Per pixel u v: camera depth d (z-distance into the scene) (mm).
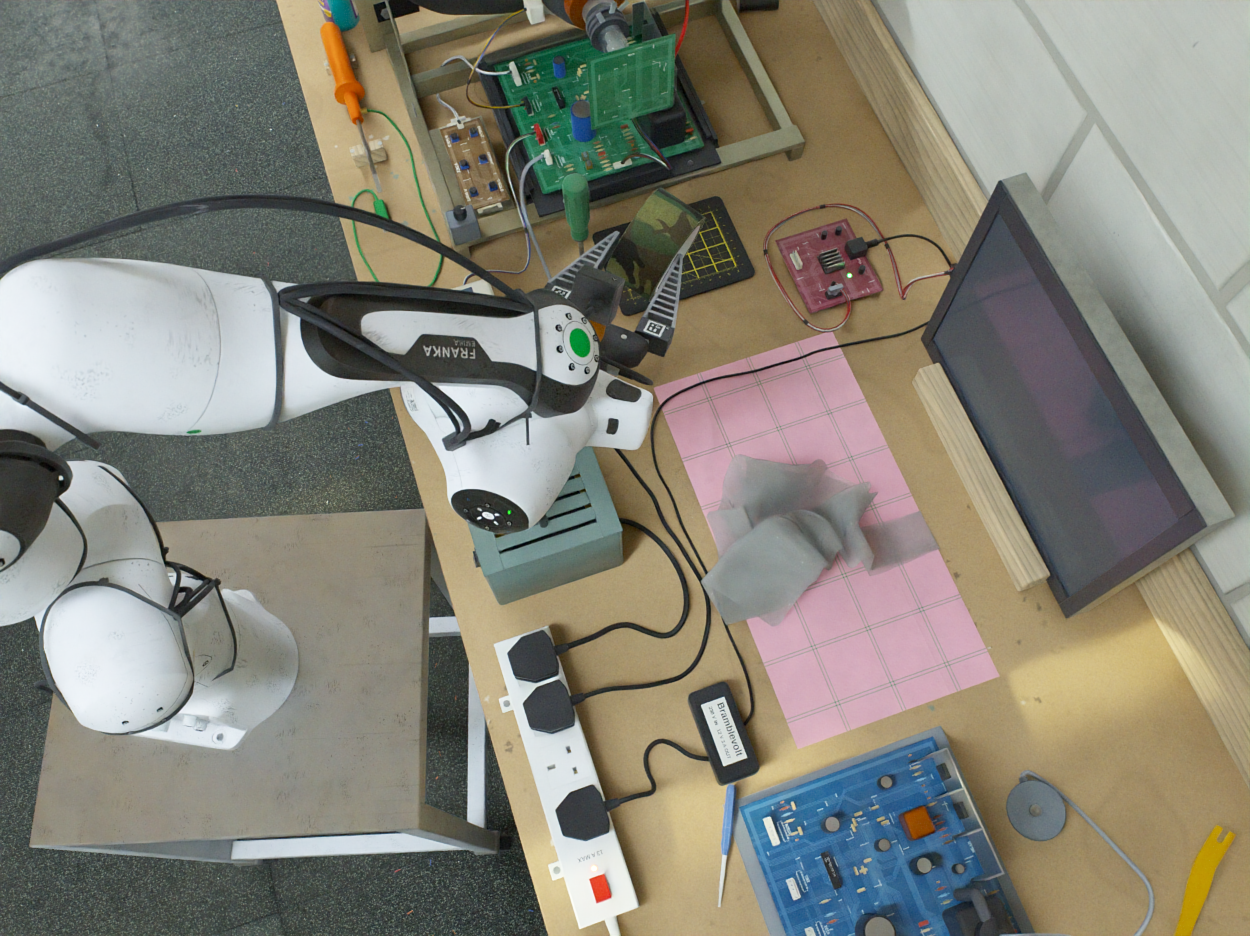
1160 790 1084
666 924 1049
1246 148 841
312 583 1266
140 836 1161
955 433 1202
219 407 664
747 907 1053
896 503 1209
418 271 1347
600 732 1122
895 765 1090
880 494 1214
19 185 2408
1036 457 1098
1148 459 903
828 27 1476
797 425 1250
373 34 1460
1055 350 997
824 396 1263
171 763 1190
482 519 885
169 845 1439
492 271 1341
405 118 1442
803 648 1149
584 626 1166
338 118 1445
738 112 1430
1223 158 868
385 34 1467
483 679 1147
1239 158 851
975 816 1020
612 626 1146
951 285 1153
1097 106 1001
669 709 1129
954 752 1104
